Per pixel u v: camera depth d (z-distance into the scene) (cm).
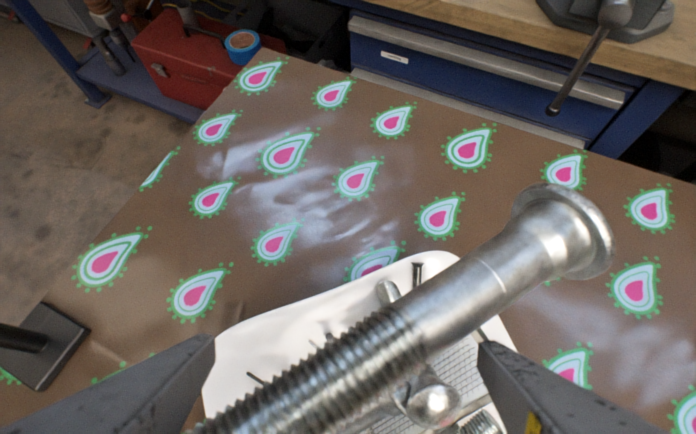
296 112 48.5
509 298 10.3
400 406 23.4
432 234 39.6
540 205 11.6
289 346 32.5
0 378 34.2
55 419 6.5
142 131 164.8
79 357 34.9
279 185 43.2
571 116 66.8
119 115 169.8
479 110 74.0
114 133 164.8
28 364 33.6
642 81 57.1
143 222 41.5
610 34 50.4
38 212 146.6
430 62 71.2
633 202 40.6
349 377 8.7
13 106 174.8
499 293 10.1
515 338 34.4
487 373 9.7
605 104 59.4
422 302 9.8
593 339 34.1
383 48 73.6
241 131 47.3
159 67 130.4
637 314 35.0
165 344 35.2
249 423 8.3
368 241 39.5
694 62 48.4
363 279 33.8
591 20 50.6
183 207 42.2
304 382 8.7
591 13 46.7
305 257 38.9
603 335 34.2
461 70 69.5
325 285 37.4
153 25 132.9
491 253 10.6
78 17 166.8
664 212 39.9
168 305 36.9
